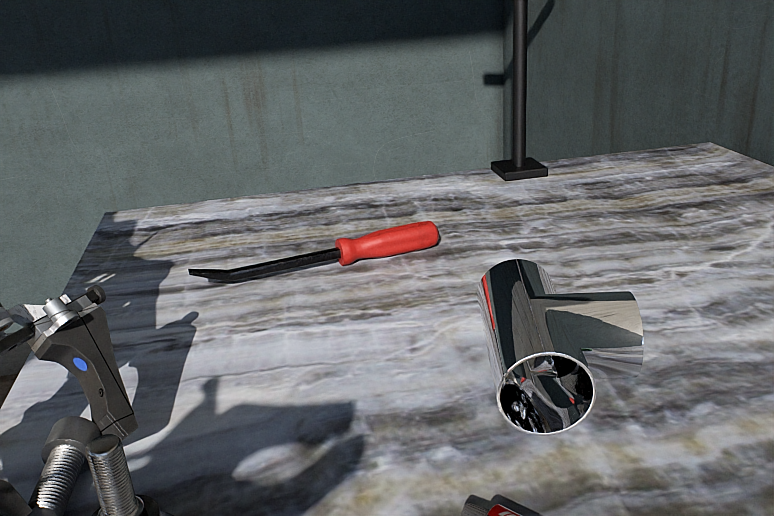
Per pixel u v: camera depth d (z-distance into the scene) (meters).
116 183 1.899
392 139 2.000
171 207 0.922
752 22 0.987
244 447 0.457
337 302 0.640
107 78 1.798
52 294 1.978
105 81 1.800
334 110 1.939
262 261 0.738
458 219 0.816
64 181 1.871
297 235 0.801
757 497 0.389
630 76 1.325
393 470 0.428
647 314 0.585
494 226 0.789
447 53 1.940
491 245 0.739
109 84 1.805
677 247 0.705
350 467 0.433
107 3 1.735
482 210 0.839
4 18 1.705
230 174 1.949
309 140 1.956
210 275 0.665
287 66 1.872
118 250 0.792
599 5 1.404
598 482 0.408
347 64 1.900
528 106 1.840
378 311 0.619
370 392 0.506
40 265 1.941
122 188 1.907
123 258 0.769
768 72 0.969
